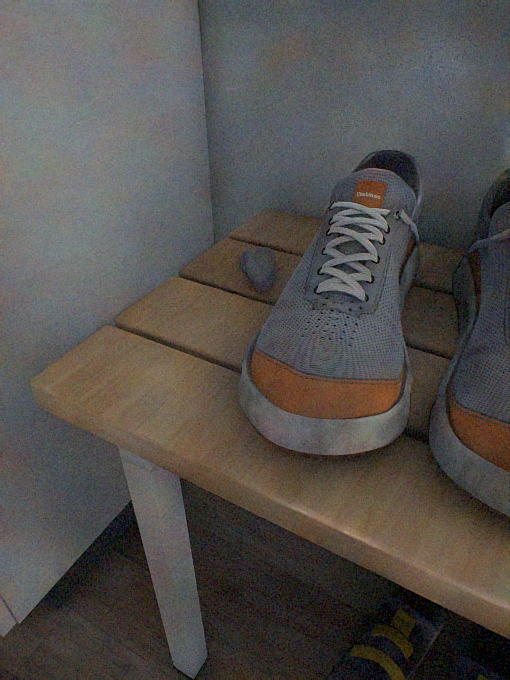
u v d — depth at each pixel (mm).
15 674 628
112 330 429
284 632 663
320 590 704
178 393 369
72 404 365
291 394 293
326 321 333
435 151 513
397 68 490
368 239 359
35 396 388
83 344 414
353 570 726
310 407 290
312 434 290
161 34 517
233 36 552
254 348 356
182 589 504
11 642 657
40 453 544
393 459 320
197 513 801
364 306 339
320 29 506
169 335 422
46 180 451
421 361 393
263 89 567
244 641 655
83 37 441
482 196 513
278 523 312
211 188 673
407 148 524
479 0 433
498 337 317
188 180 624
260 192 639
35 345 495
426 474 311
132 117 516
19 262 452
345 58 508
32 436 526
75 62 441
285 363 309
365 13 479
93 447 618
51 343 512
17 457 517
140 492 414
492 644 626
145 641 656
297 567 731
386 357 320
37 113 425
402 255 405
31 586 594
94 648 650
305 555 745
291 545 757
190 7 541
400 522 286
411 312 444
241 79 573
